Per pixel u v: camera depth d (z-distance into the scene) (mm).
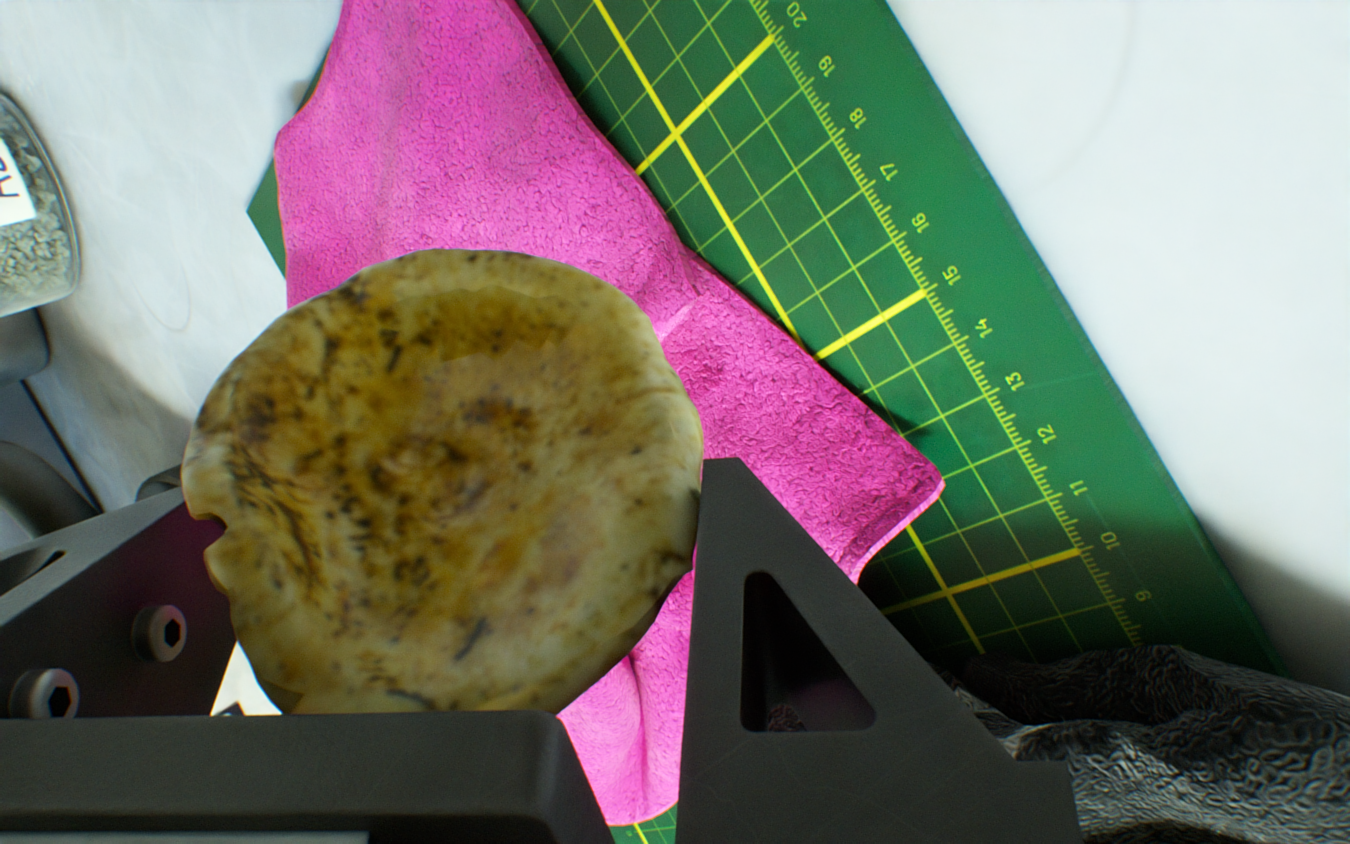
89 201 441
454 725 73
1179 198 157
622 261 223
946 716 95
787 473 201
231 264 374
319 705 111
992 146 173
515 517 127
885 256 190
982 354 184
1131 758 160
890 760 93
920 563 211
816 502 197
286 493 127
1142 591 180
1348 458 155
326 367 137
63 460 596
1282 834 150
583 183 224
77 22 385
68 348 531
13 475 422
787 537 112
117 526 121
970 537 200
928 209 181
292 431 133
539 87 225
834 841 89
